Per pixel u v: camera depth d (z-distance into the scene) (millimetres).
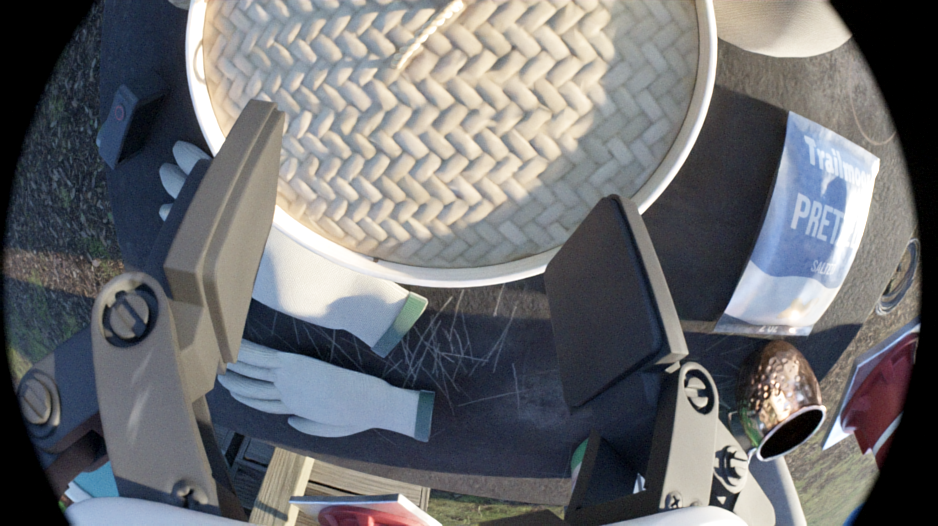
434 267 193
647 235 82
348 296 310
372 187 167
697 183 249
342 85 140
